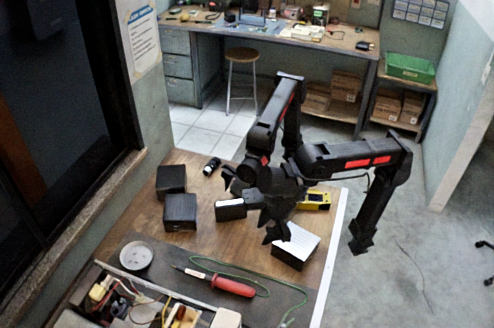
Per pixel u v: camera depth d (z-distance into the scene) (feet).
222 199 4.025
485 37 5.539
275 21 9.063
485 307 5.658
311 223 3.765
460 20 7.292
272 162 8.922
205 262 3.368
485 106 5.545
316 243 3.302
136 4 3.124
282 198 2.482
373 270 6.507
